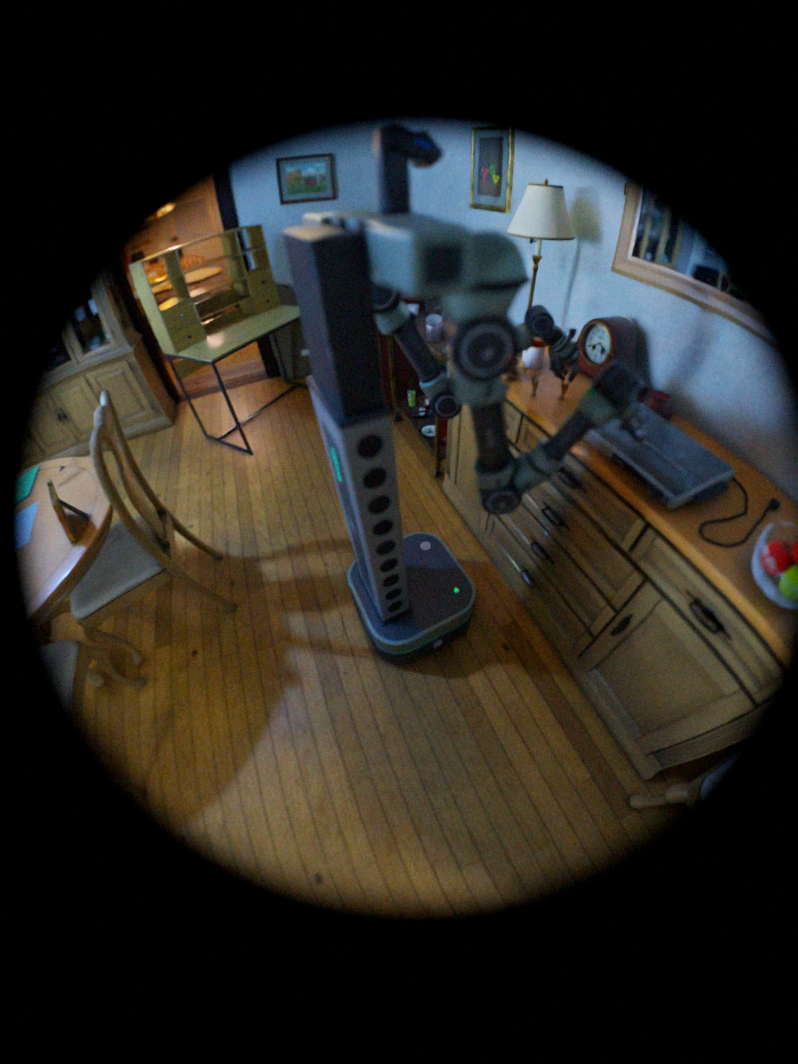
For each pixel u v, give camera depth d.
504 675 1.461
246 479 2.367
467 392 0.631
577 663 1.399
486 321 0.523
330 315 0.561
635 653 1.049
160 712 1.363
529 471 0.786
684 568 0.798
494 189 1.509
